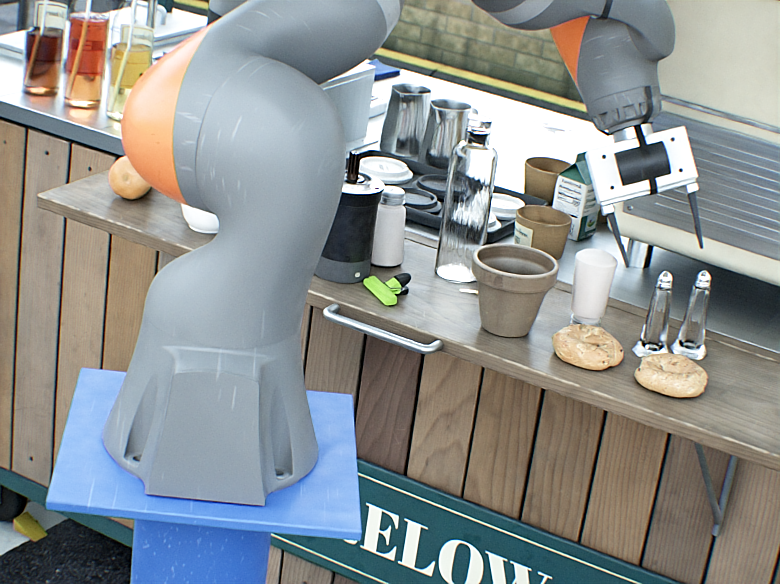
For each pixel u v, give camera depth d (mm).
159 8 3494
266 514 1792
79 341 3029
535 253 2297
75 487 1790
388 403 2711
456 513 2683
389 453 2736
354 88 2921
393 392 2700
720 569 2477
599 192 2245
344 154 1766
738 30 2354
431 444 2690
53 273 3020
